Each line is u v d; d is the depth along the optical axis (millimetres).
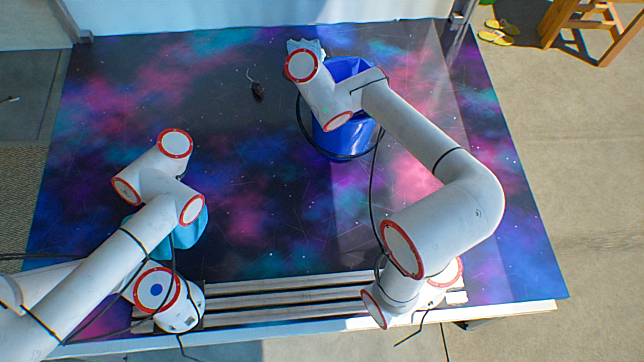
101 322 1237
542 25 2849
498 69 2754
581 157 2454
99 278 754
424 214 691
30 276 829
